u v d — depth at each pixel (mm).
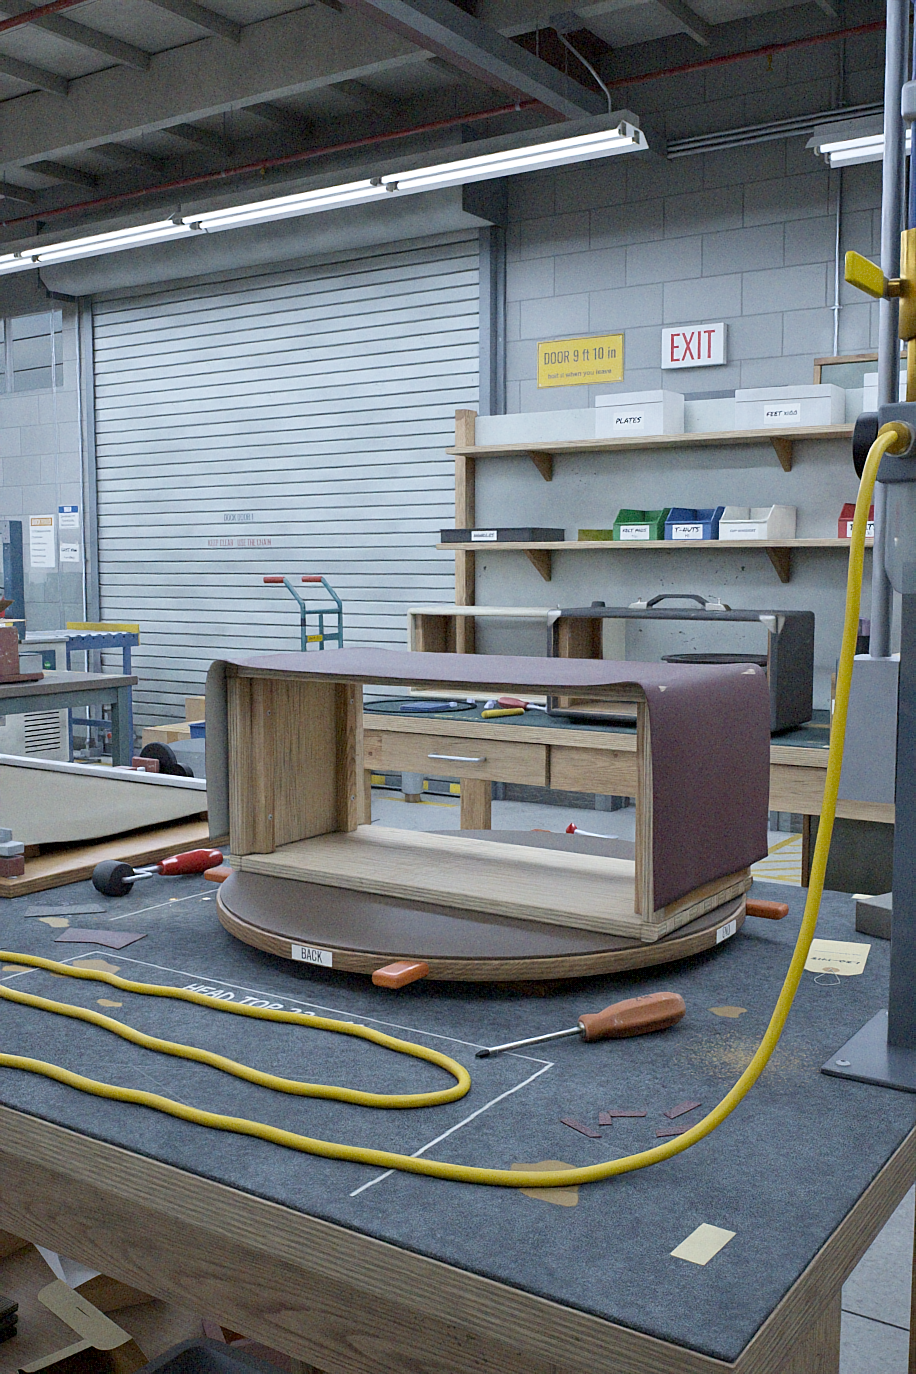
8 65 6520
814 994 1253
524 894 1380
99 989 1270
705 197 6247
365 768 3379
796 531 3342
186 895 1633
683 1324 707
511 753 3107
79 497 8861
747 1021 1179
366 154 6871
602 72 6488
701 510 3471
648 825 1257
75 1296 1705
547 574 3733
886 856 3519
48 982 1291
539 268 6774
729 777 1364
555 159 5472
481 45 4920
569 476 3691
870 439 1004
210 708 1541
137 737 8639
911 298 991
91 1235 1042
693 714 1281
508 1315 754
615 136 5123
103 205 8509
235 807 1558
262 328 7761
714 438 3282
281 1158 907
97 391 8575
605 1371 720
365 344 7341
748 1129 953
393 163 5719
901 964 1093
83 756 8725
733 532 3230
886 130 1072
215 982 1291
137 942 1429
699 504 3482
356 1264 816
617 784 2977
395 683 1411
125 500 8512
